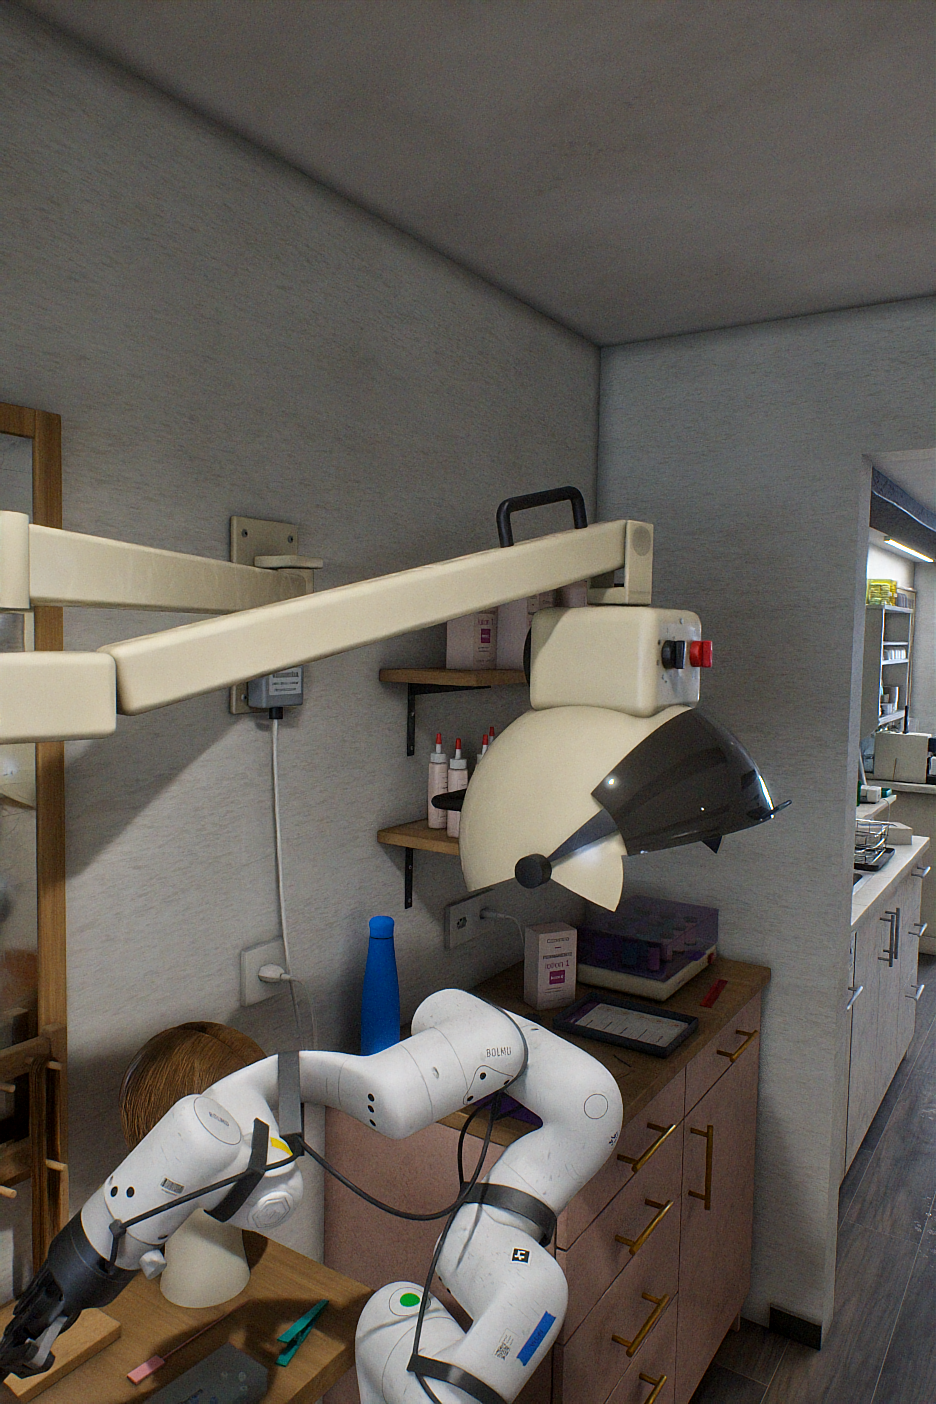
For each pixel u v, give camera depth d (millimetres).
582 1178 1039
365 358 1718
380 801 1820
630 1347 1615
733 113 1362
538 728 1186
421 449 1870
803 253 1854
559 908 2460
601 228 1756
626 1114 1593
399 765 1864
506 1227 1002
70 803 1269
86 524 1268
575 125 1402
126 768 1340
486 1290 943
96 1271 821
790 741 2275
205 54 1244
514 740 1201
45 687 751
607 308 2187
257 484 1517
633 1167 1587
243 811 1528
